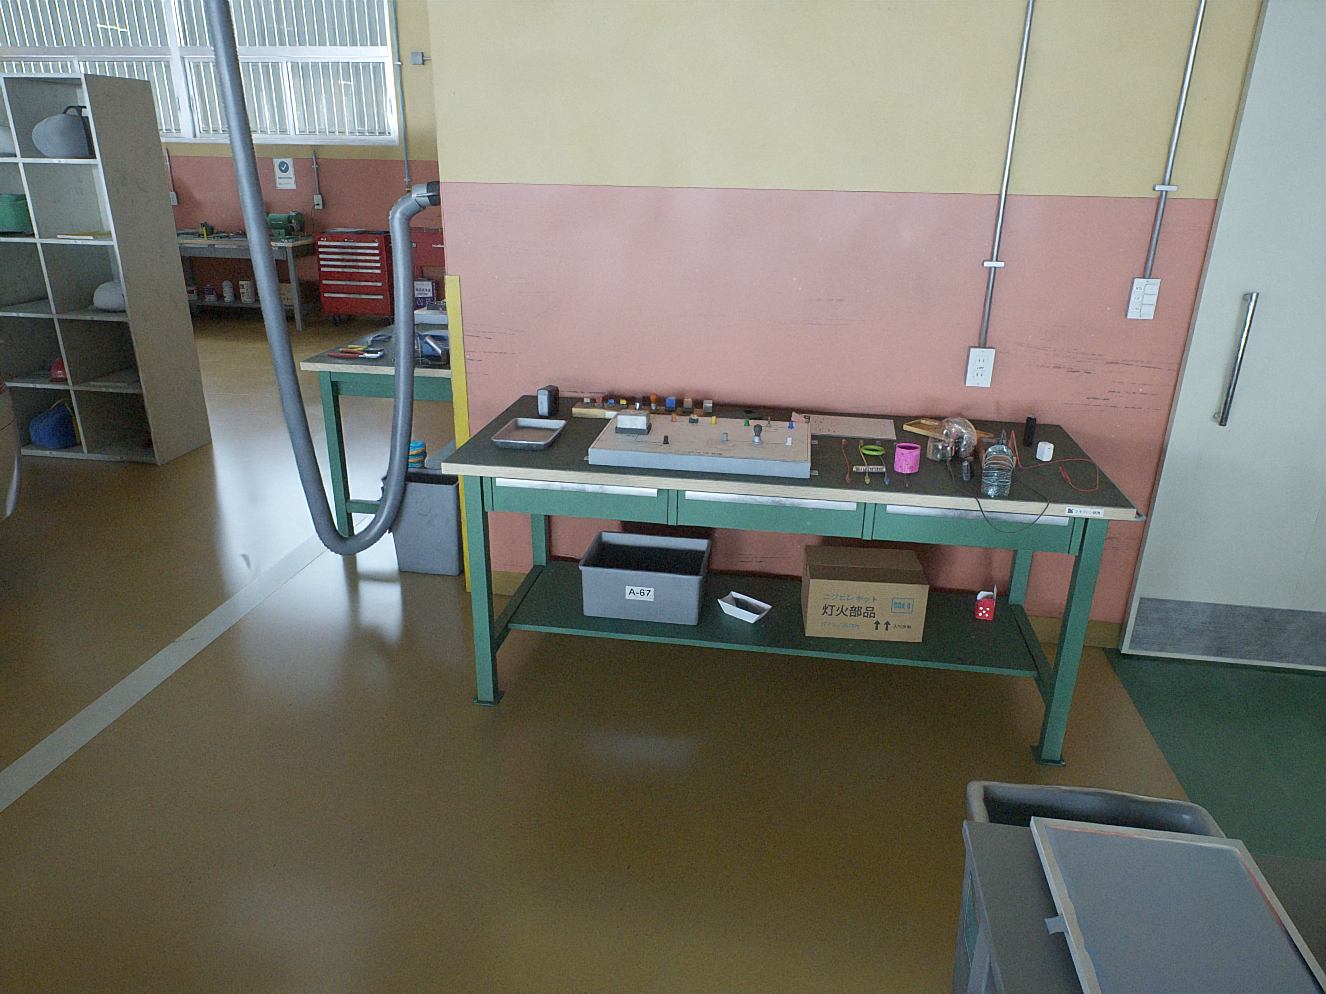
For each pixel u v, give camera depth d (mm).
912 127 2692
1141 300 2737
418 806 2353
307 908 2032
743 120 2756
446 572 3623
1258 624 3006
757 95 2726
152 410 4727
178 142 8662
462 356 3158
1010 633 2872
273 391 6313
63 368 4809
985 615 2953
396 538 3594
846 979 1880
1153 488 2956
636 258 2950
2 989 1826
